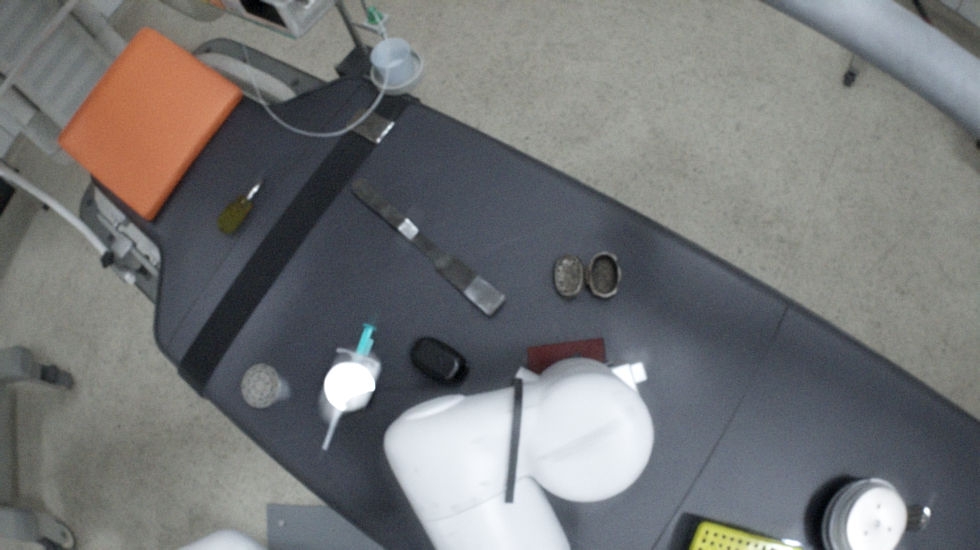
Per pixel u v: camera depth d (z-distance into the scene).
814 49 1.751
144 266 0.953
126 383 1.691
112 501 1.558
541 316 0.666
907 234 1.492
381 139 0.772
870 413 0.568
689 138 1.697
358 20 2.051
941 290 1.417
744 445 0.584
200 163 0.816
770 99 1.706
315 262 0.730
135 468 1.587
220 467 1.556
